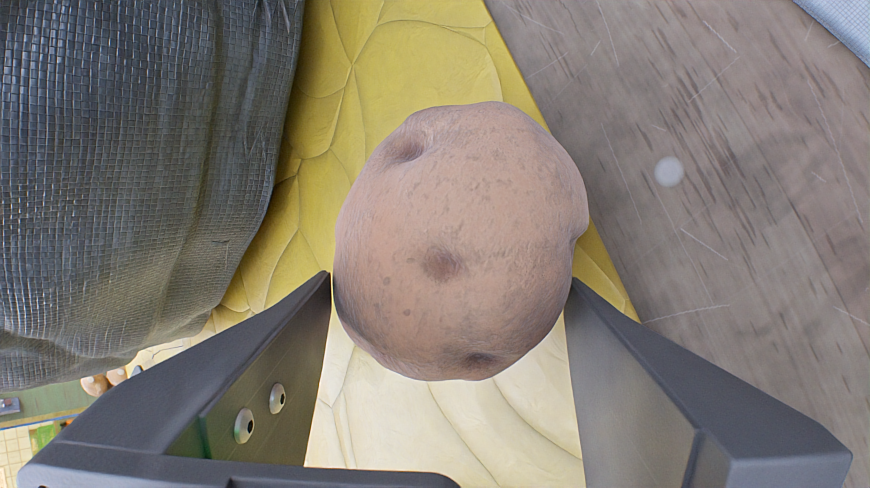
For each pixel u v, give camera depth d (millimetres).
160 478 57
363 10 219
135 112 178
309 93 253
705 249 126
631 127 138
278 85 228
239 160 232
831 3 98
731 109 119
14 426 3125
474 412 182
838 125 103
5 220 168
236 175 234
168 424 68
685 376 85
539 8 157
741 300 120
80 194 181
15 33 144
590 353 116
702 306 127
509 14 165
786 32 109
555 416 158
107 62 165
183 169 207
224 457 77
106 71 165
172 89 185
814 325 108
